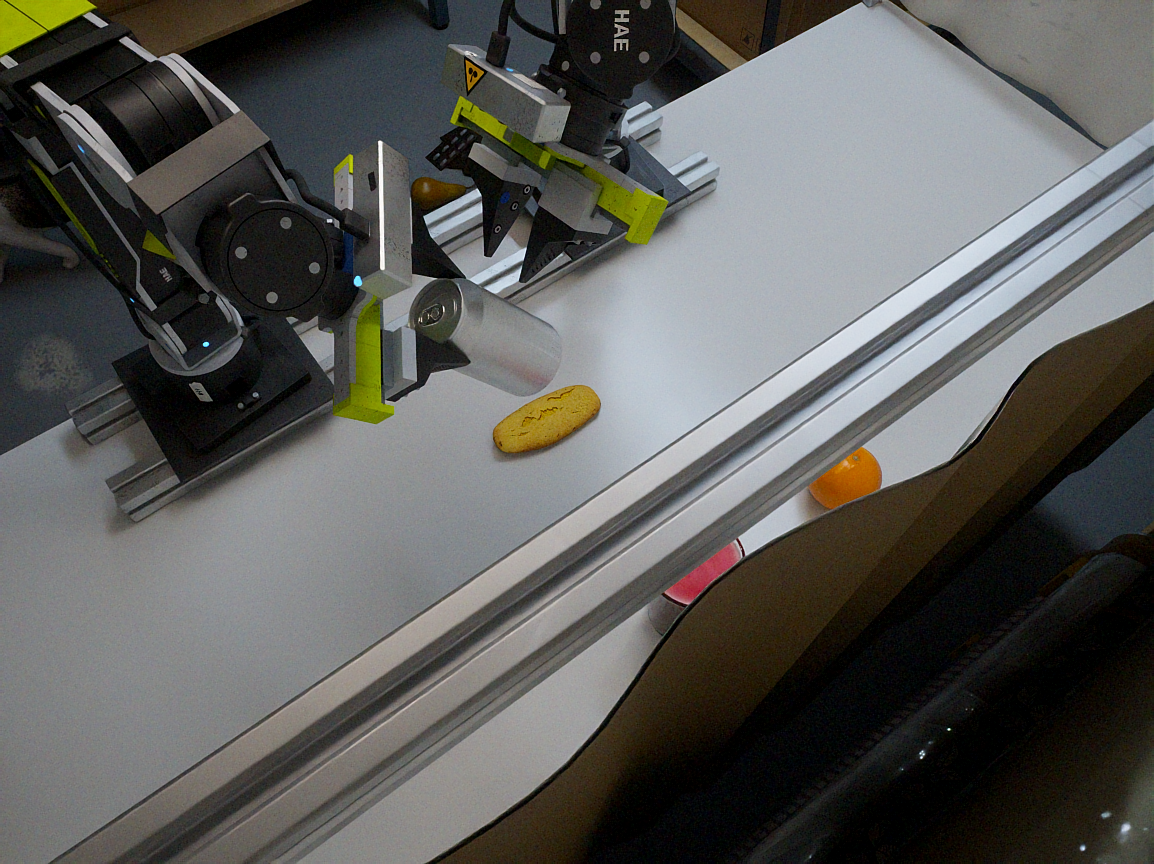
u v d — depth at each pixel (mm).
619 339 1059
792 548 179
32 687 854
